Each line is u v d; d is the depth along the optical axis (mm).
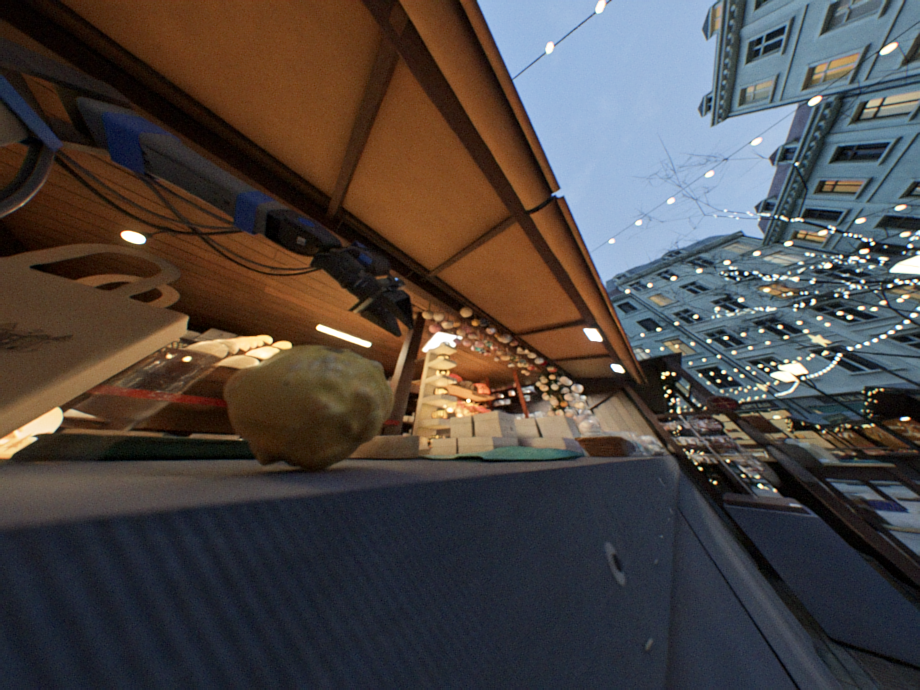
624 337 1515
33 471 67
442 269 1214
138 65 632
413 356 1389
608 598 71
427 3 402
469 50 447
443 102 560
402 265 1306
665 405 4549
